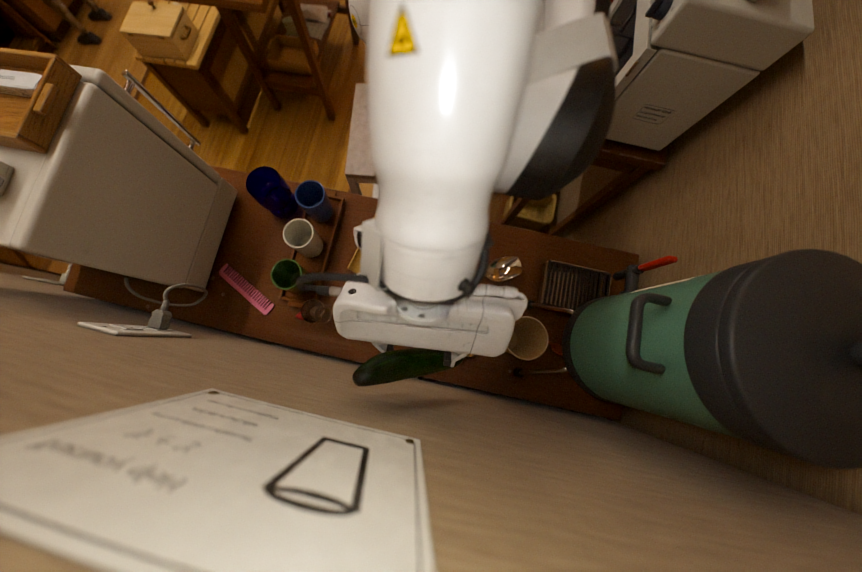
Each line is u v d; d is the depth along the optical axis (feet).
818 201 1.067
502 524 0.405
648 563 0.378
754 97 1.397
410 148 0.364
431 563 0.297
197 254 1.717
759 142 1.335
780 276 0.639
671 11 1.167
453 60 0.288
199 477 0.348
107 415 0.440
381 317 0.797
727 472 1.044
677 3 1.138
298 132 5.124
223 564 0.238
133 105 1.170
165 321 1.311
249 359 1.219
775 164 1.247
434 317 0.716
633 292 1.120
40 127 0.928
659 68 1.366
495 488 0.518
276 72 4.558
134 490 0.296
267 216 1.969
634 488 0.670
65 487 0.273
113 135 1.119
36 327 0.866
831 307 0.602
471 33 0.274
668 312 0.838
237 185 2.003
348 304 0.721
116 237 1.224
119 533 0.240
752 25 1.110
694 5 1.101
